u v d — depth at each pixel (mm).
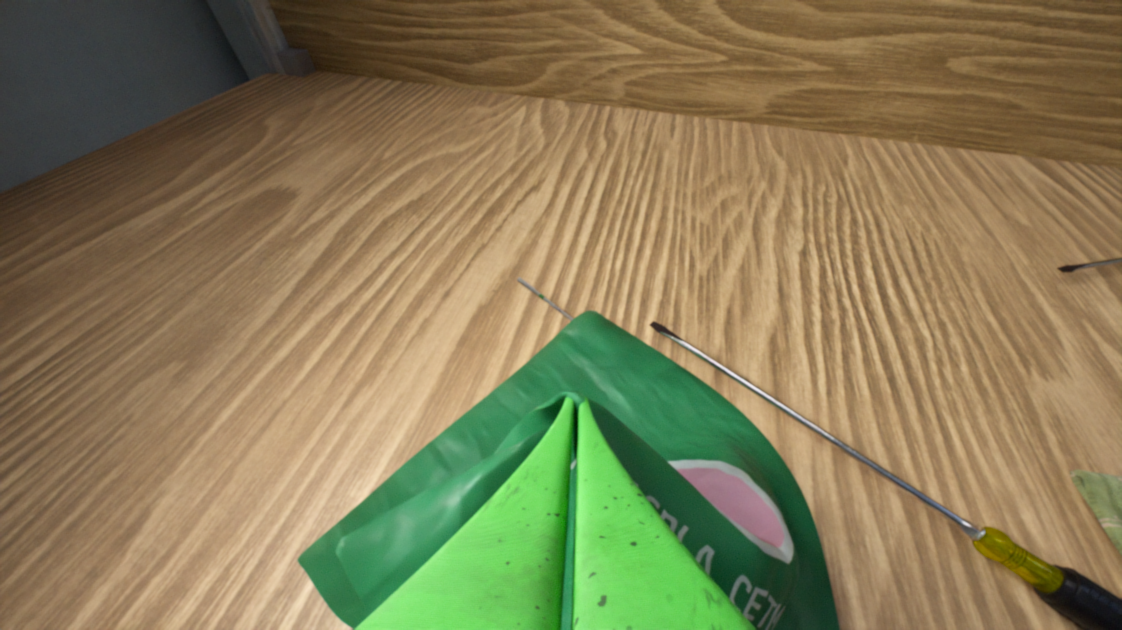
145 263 389
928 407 301
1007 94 533
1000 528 246
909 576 228
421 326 343
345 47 704
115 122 842
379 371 312
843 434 285
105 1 790
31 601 212
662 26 570
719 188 503
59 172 495
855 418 294
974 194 506
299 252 404
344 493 252
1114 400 309
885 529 245
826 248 427
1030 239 445
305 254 403
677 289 380
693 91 622
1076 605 205
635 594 72
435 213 454
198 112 619
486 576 74
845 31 526
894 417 295
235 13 912
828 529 244
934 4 487
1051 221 470
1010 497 259
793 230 447
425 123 610
